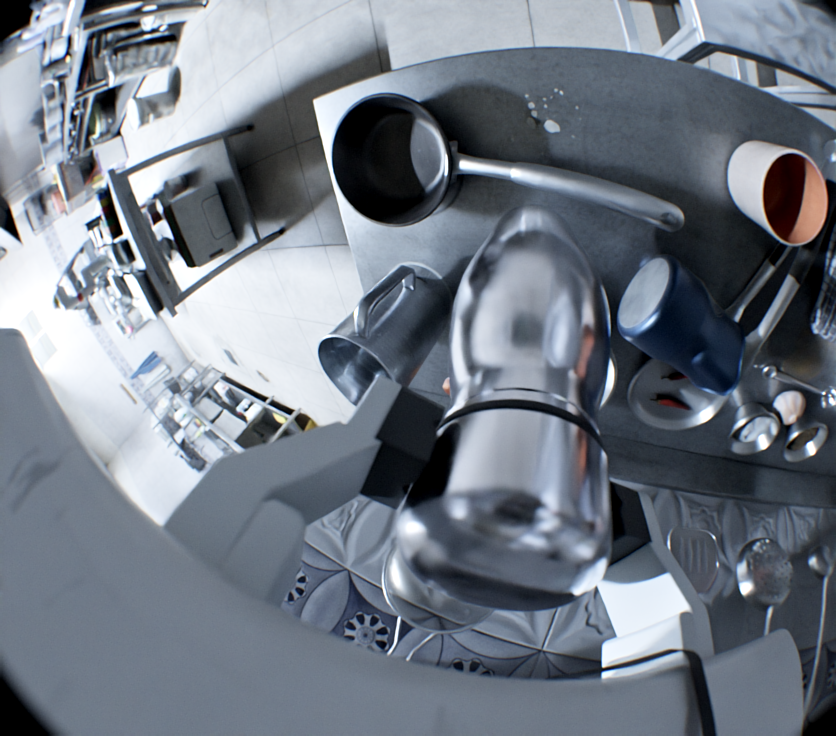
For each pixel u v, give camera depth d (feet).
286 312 7.423
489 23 1.957
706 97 0.414
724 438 1.099
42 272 6.967
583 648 0.799
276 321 7.983
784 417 0.725
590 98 0.620
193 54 2.927
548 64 0.597
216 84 3.446
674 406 1.127
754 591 0.517
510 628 0.948
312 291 6.362
